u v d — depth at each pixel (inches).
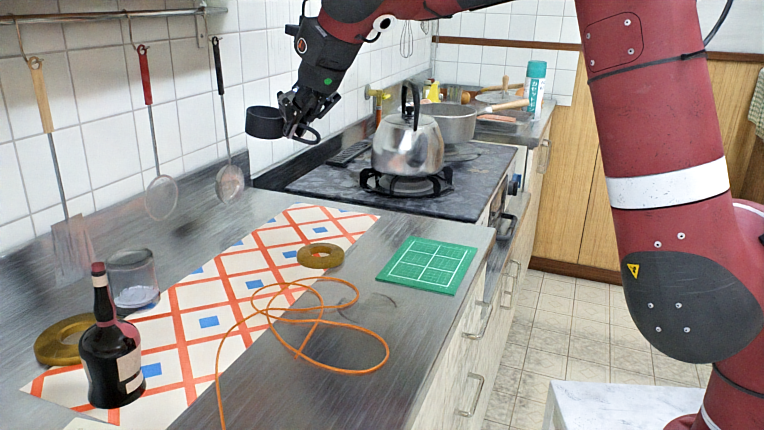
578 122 95.84
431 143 49.24
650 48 19.20
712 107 19.70
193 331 29.65
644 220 20.43
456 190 51.77
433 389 31.48
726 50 84.50
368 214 45.44
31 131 30.23
